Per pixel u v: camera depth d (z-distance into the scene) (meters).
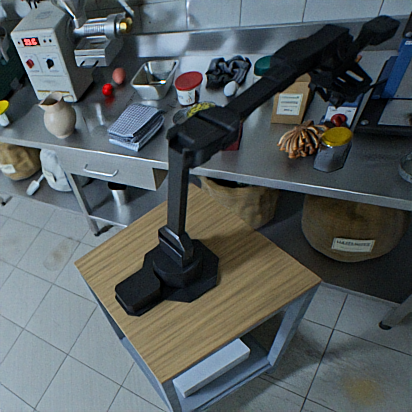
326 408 1.382
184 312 0.955
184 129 0.691
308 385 1.440
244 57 1.389
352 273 1.384
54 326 2.037
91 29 1.393
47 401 1.832
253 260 0.952
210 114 0.694
